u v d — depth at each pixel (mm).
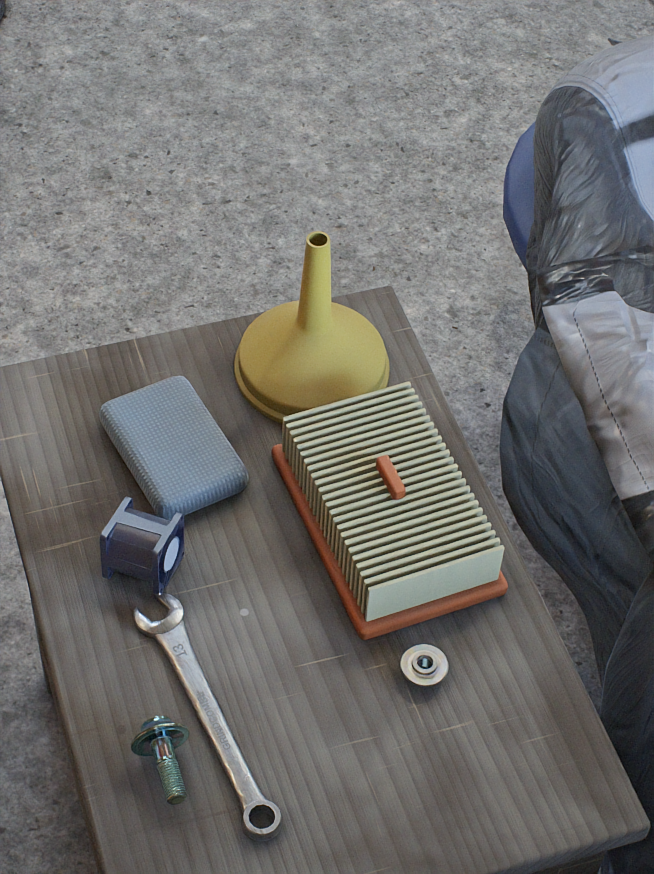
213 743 959
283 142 1863
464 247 1769
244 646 1007
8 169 1819
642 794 1032
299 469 1058
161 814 936
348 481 1032
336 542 1022
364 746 968
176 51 1957
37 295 1702
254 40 1975
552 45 1990
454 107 1912
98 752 959
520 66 1963
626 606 1149
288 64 1949
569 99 1288
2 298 1697
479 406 1630
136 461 1067
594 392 1117
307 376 1105
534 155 1311
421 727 977
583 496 1137
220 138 1863
